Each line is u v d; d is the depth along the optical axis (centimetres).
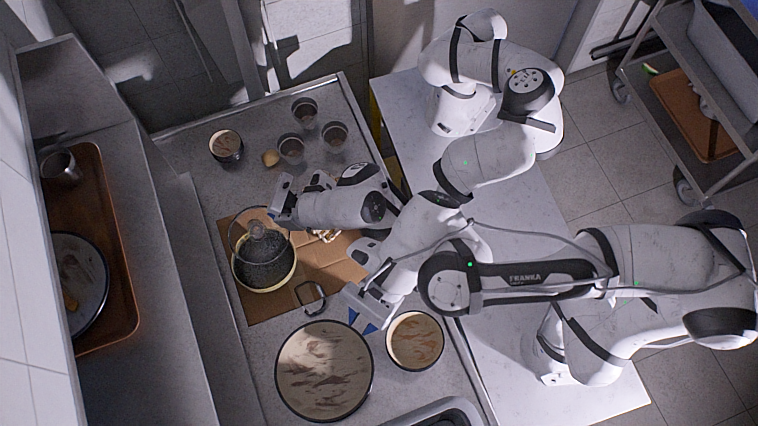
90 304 109.9
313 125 165.4
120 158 124.2
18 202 83.0
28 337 72.5
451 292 87.1
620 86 264.6
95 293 110.7
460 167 120.9
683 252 84.2
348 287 97.5
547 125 120.6
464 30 143.9
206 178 161.1
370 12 185.4
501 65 132.9
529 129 120.4
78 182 120.2
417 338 140.0
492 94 181.5
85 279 112.5
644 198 252.7
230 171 161.9
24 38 109.7
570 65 269.5
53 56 104.9
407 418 125.3
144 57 166.4
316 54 194.1
